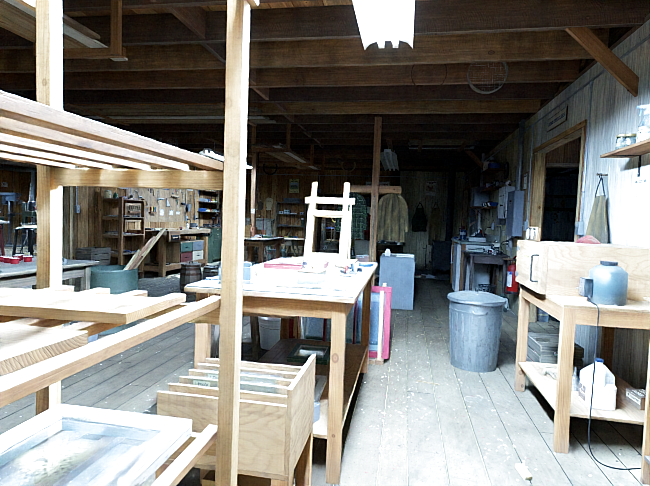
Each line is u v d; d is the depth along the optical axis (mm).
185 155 794
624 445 2488
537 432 2594
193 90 5557
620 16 3040
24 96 5921
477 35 3781
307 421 1783
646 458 2092
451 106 5592
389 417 2710
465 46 3802
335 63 4008
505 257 6381
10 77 5317
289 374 1826
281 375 1832
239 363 997
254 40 3527
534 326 5307
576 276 2592
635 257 2533
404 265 5989
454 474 2129
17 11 2578
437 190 12476
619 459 2336
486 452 2344
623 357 3070
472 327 3572
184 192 10164
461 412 2823
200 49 4233
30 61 4567
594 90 3769
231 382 972
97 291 1013
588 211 3765
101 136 578
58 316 742
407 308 6008
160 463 847
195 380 1733
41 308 746
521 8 3148
